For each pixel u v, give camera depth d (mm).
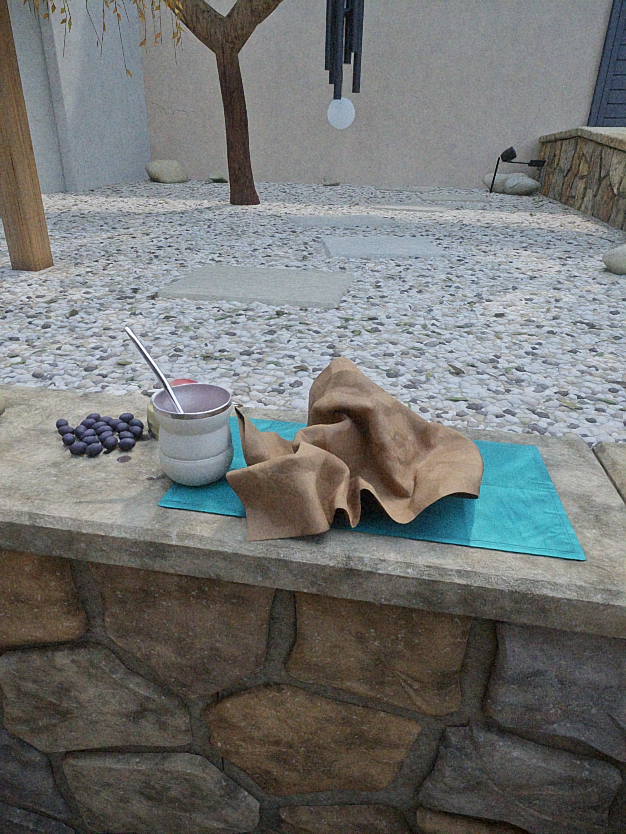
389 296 1480
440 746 579
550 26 4321
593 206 3180
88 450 598
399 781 620
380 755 599
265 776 653
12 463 588
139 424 659
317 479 482
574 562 462
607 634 442
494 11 4343
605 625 439
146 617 568
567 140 3850
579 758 549
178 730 641
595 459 628
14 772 740
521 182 4225
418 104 4700
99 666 605
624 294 1543
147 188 4298
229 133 3272
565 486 573
